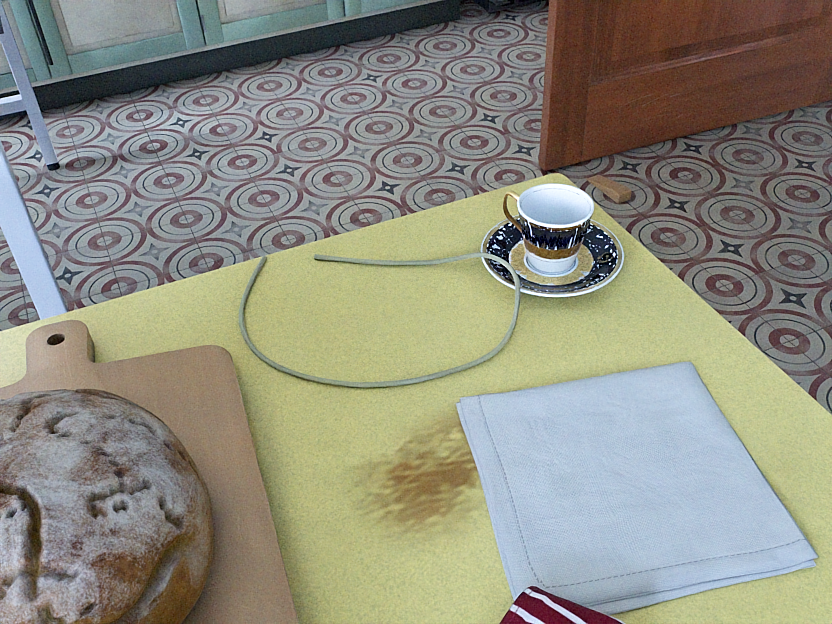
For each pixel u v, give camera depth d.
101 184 2.306
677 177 2.236
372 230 0.806
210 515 0.507
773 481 0.577
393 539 0.553
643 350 0.675
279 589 0.505
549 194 0.744
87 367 0.650
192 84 2.728
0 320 1.903
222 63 2.773
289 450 0.612
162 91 2.699
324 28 2.845
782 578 0.523
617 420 0.620
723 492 0.570
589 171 2.271
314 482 0.590
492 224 0.807
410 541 0.552
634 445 0.602
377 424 0.627
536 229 0.705
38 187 2.306
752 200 2.146
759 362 0.660
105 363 0.653
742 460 0.589
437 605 0.518
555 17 1.994
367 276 0.755
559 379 0.654
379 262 0.764
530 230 0.712
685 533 0.547
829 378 1.686
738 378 0.649
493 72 2.717
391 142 2.420
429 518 0.565
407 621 0.511
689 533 0.547
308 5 2.711
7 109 2.222
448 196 2.206
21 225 0.993
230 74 2.772
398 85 2.674
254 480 0.565
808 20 2.288
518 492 0.575
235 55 2.775
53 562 0.429
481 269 0.757
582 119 2.205
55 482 0.458
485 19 3.025
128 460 0.480
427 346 0.686
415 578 0.532
